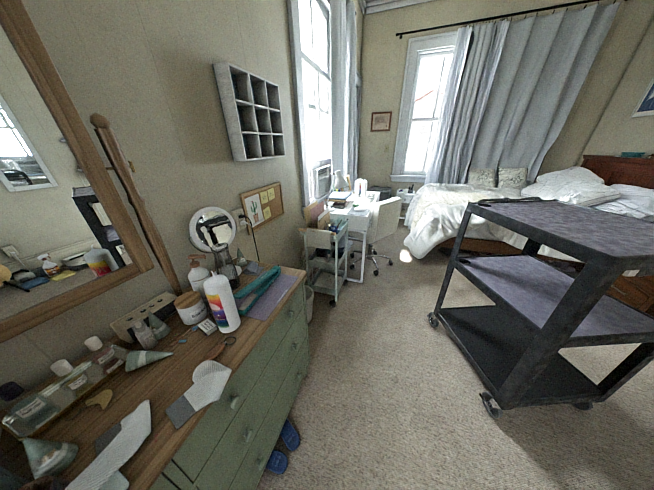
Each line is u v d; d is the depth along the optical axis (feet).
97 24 1.875
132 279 2.387
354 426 3.618
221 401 1.870
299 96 5.159
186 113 2.710
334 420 3.699
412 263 8.438
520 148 10.160
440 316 5.041
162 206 2.584
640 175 6.911
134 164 2.260
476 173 10.797
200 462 1.730
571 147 9.644
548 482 3.017
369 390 4.136
